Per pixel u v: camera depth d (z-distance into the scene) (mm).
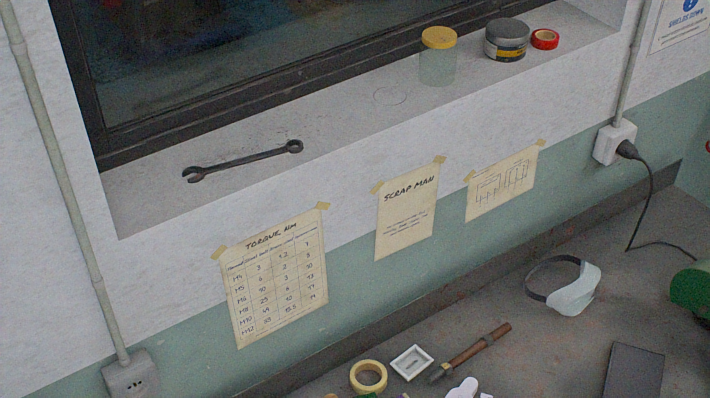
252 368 1623
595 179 1976
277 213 1397
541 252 1965
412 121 1458
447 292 1819
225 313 1475
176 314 1401
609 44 1671
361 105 1484
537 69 1580
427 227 1681
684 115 2046
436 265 1791
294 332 1633
